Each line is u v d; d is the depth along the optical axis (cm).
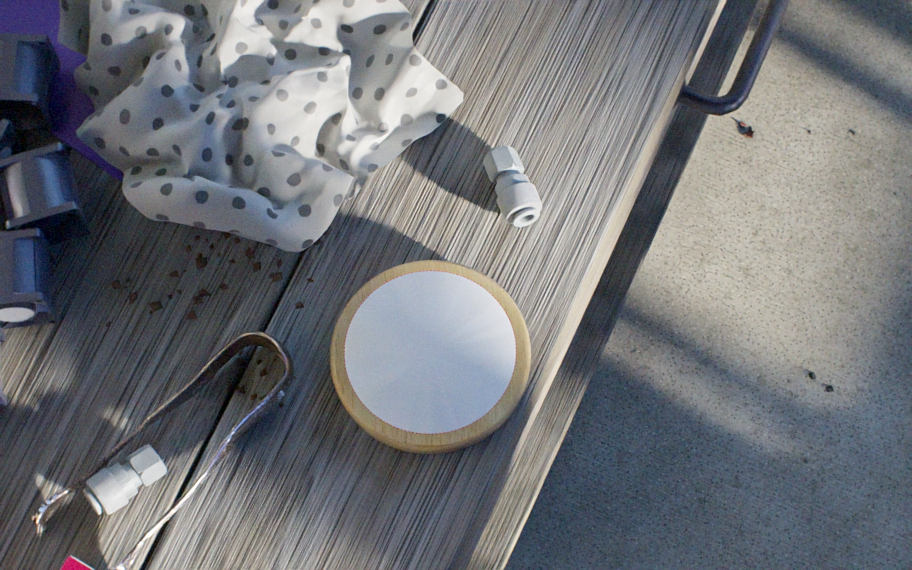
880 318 192.6
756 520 186.7
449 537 99.4
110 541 99.7
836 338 192.1
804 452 188.6
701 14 108.1
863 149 198.3
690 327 192.8
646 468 188.5
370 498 100.1
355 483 100.3
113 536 99.7
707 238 195.6
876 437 188.9
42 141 106.6
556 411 168.7
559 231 104.3
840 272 194.2
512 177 103.3
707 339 192.4
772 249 195.1
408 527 99.6
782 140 198.7
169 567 99.2
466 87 107.0
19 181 101.9
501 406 99.8
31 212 101.2
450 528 99.5
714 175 197.7
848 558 185.3
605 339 170.7
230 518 99.9
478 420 99.6
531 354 102.2
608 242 106.4
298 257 104.5
